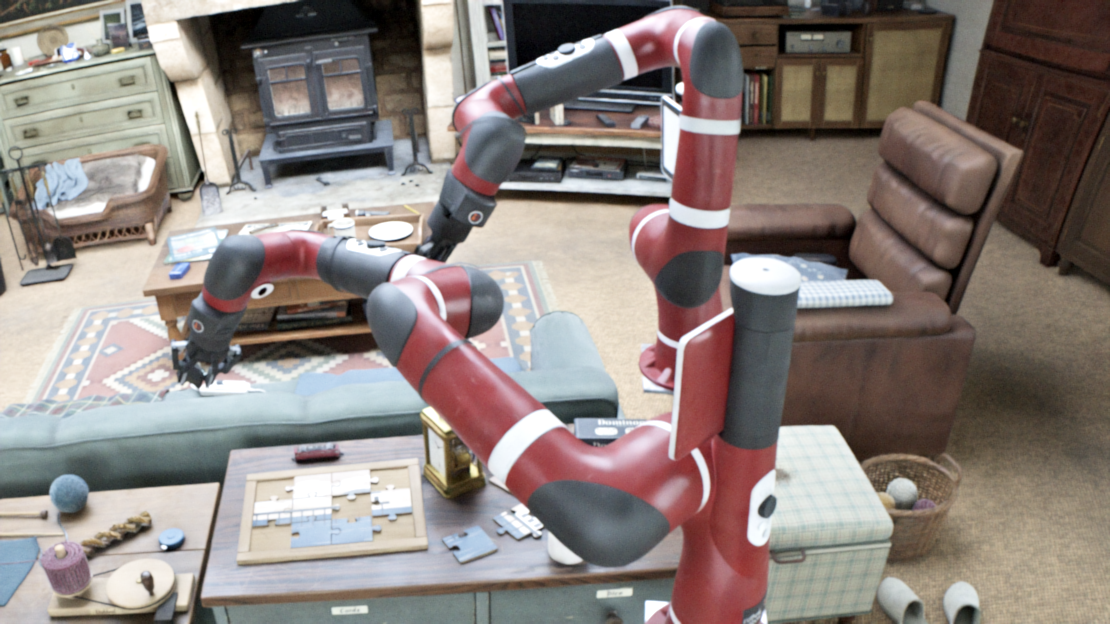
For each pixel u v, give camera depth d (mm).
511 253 4400
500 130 1435
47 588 1849
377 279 1485
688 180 1436
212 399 2110
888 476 2517
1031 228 3625
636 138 4343
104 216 5112
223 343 1724
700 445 1066
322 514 1735
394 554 1630
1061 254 3424
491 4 5086
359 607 1624
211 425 2060
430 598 1594
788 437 2319
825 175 4686
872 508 2059
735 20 4752
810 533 2065
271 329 3881
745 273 951
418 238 3502
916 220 2484
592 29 4435
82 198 5225
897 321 2385
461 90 5748
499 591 1567
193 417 2071
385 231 3686
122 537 1920
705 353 978
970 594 2182
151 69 5240
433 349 1221
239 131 6111
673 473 1087
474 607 1596
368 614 1633
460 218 1513
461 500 1710
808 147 5062
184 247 3899
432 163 5528
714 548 1160
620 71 1475
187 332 3991
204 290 1649
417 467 1794
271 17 5213
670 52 1401
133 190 5162
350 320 3796
